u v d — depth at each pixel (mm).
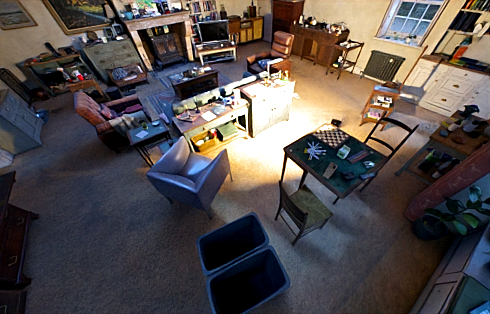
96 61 4521
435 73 3375
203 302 1737
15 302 1712
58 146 3350
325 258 1951
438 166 2472
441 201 1825
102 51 4479
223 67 5551
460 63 3097
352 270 1868
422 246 1995
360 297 1719
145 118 2981
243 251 1925
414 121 3460
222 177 2230
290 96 3192
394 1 3666
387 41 4034
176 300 1755
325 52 4891
